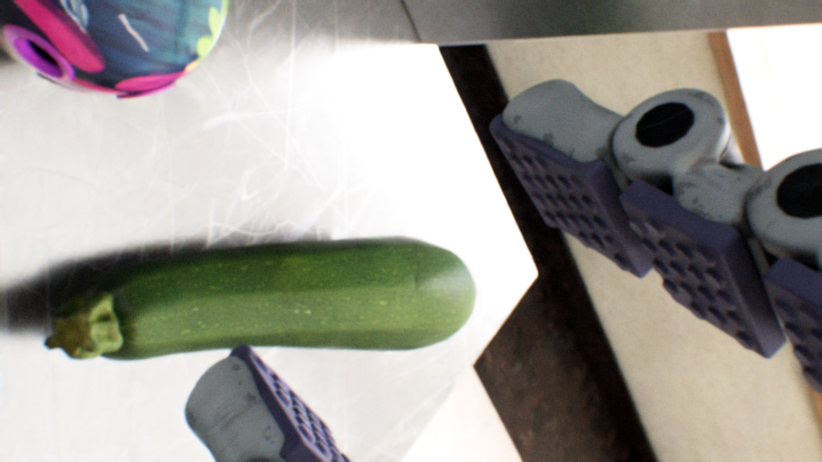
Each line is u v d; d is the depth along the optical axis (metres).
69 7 0.284
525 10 0.443
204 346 0.378
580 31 0.433
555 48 1.809
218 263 0.380
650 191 0.127
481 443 2.113
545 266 2.233
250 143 0.424
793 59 1.728
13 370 0.355
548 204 0.155
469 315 0.462
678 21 0.402
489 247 0.547
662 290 2.080
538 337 2.236
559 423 2.322
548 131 0.143
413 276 0.429
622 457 2.541
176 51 0.307
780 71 1.693
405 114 0.491
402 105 0.489
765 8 0.376
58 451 0.370
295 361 0.451
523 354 2.199
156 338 0.357
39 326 0.361
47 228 0.361
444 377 0.527
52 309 0.364
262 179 0.430
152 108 0.388
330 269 0.406
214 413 0.138
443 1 0.468
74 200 0.367
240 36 0.416
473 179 0.533
